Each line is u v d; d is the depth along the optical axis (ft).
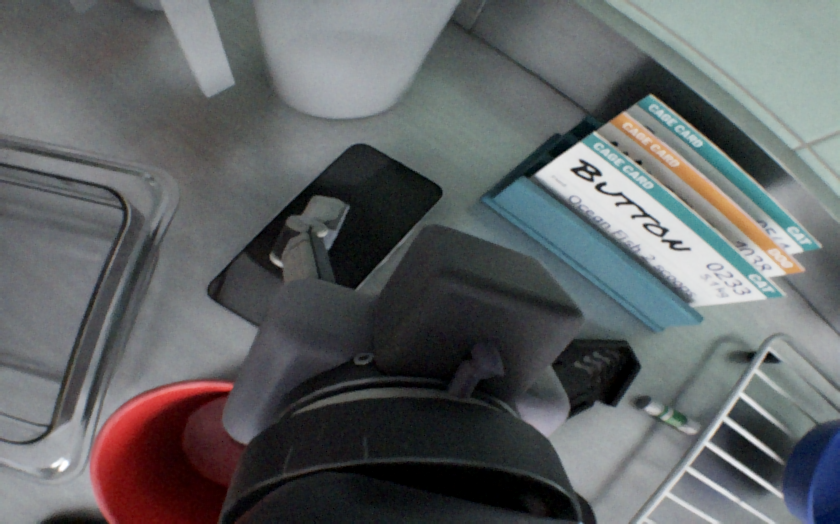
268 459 0.172
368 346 0.245
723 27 0.812
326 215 0.504
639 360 1.094
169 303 0.916
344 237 0.979
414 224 1.011
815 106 0.826
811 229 1.026
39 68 0.938
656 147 0.791
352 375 0.224
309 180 1.020
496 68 1.171
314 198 0.557
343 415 0.182
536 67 1.160
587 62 1.043
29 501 0.772
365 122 1.071
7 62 0.922
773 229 0.869
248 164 1.000
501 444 0.175
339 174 1.000
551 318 0.212
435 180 1.076
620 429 1.053
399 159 1.069
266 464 0.170
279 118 1.033
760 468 1.115
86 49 0.970
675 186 0.845
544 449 0.192
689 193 0.837
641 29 0.927
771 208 0.827
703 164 0.853
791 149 0.954
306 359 0.232
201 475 0.833
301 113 1.045
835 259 1.045
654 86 0.986
